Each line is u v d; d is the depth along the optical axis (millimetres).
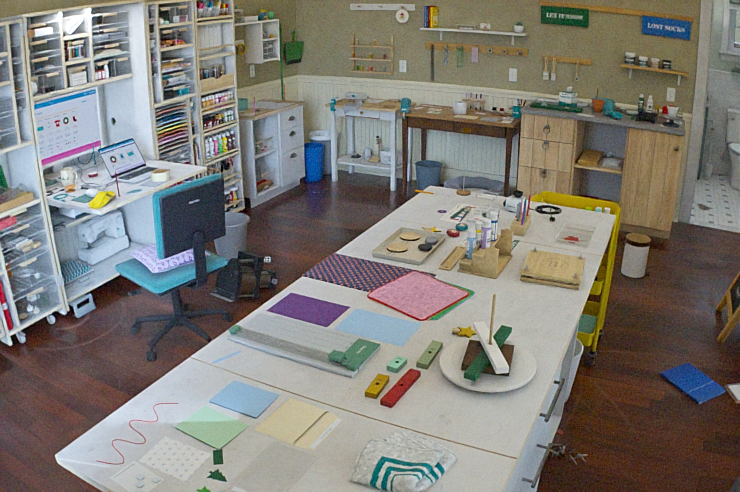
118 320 3528
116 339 3329
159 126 4027
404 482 1172
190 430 1361
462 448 1321
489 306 1924
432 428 1388
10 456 2351
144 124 3932
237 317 3593
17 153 3188
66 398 2790
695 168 4798
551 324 1813
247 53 5407
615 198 5196
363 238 2435
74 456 1249
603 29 4771
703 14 4319
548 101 5107
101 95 4008
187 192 2859
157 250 2870
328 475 1245
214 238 3090
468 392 1515
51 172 3724
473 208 2750
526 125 4835
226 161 4794
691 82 4583
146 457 1269
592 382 2953
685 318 3499
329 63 6036
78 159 3832
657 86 4732
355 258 2252
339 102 5754
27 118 3035
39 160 3155
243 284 3643
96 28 3824
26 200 3147
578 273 2046
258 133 5481
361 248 2345
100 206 3122
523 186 5027
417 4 5422
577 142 4800
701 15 4330
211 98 4432
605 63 4869
